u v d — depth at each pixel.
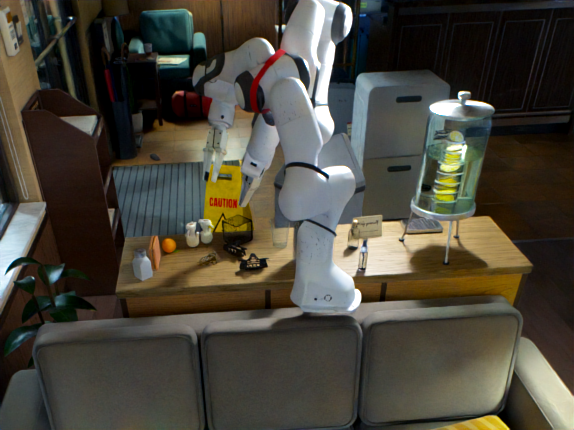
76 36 4.631
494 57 5.159
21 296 2.735
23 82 3.017
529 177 4.854
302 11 1.799
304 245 1.748
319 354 1.853
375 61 5.468
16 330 2.221
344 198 1.689
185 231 4.276
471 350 1.889
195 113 6.314
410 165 4.055
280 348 1.837
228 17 6.742
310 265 1.780
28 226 2.927
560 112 5.439
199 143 5.735
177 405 1.924
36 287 2.970
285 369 1.871
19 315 2.689
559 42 5.119
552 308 3.390
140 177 5.098
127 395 1.899
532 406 1.907
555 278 3.638
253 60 1.655
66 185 3.183
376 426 2.070
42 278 2.171
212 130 2.095
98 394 1.882
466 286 2.061
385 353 1.878
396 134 3.911
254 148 1.829
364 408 2.011
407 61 5.131
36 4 3.715
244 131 5.972
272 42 6.933
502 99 5.392
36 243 3.016
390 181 4.118
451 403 1.998
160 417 1.943
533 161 5.120
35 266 2.978
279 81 1.573
